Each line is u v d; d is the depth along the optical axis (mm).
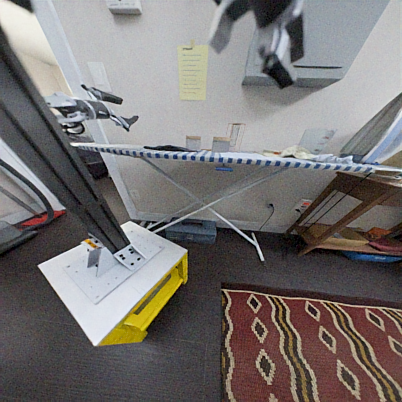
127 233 536
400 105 381
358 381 453
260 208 1027
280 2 148
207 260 881
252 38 426
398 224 960
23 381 421
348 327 588
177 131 700
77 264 398
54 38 503
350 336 560
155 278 380
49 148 186
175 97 601
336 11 365
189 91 580
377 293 739
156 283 374
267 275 804
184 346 510
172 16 449
